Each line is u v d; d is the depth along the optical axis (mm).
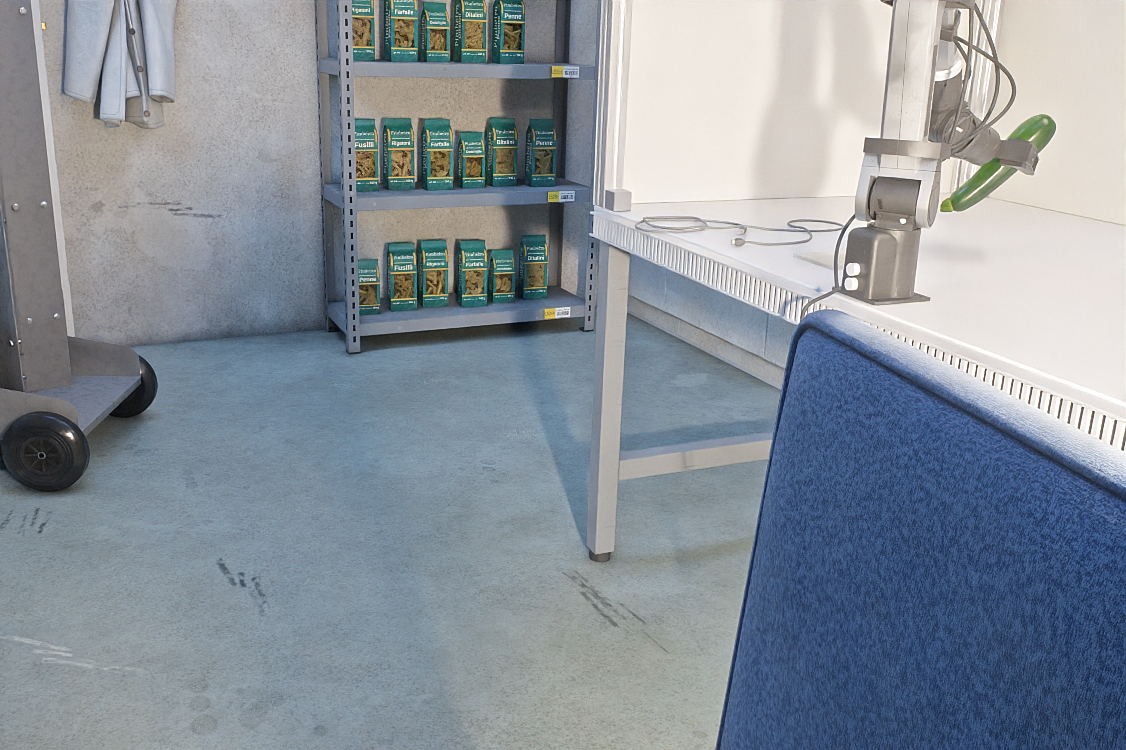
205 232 3559
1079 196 2114
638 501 2524
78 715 1687
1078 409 1030
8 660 1822
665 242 1739
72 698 1728
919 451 507
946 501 484
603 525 2204
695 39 2027
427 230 3886
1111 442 1002
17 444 2412
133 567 2142
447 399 3162
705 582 2163
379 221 3801
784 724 615
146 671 1806
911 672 503
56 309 2717
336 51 3571
